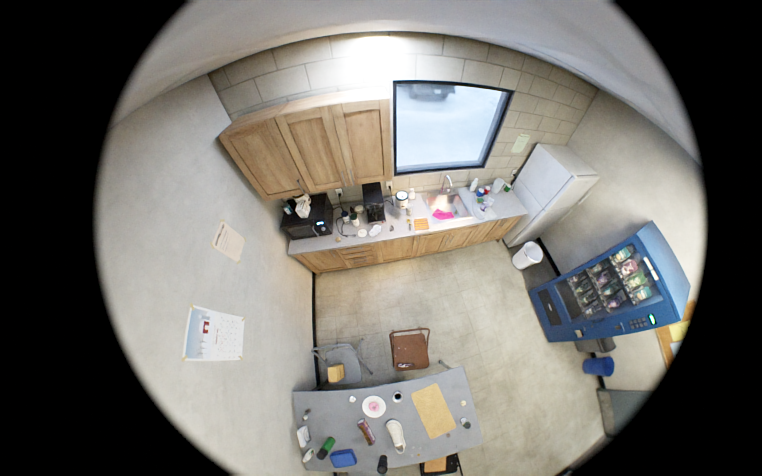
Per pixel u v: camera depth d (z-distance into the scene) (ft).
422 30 2.443
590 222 5.730
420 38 2.863
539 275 7.958
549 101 4.422
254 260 3.913
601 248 5.227
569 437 2.806
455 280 7.993
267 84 2.894
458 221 6.433
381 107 3.244
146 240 1.194
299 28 1.186
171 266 1.576
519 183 7.354
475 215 6.608
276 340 3.850
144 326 0.843
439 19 1.214
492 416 4.288
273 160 3.591
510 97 4.393
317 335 6.335
